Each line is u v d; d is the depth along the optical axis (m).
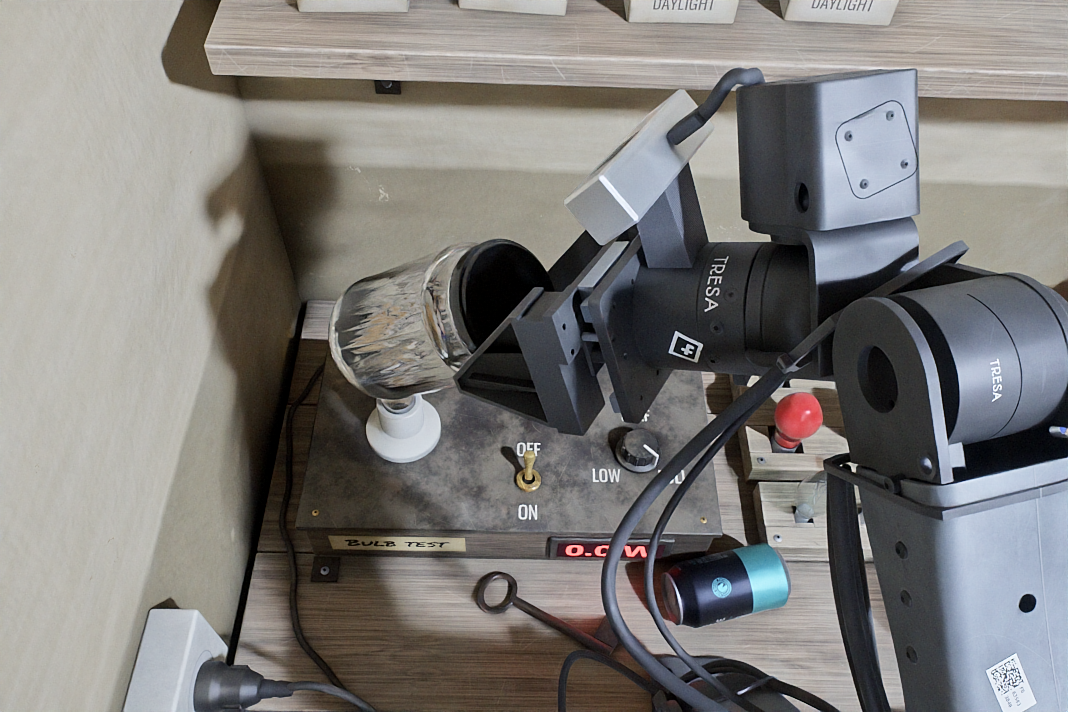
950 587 0.285
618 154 0.360
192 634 0.592
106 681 0.540
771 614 0.799
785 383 0.929
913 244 0.343
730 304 0.379
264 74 0.555
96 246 0.514
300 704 0.739
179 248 0.641
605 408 0.836
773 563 0.766
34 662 0.457
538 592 0.804
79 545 0.502
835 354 0.327
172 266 0.629
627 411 0.412
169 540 0.635
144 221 0.580
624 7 0.578
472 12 0.569
